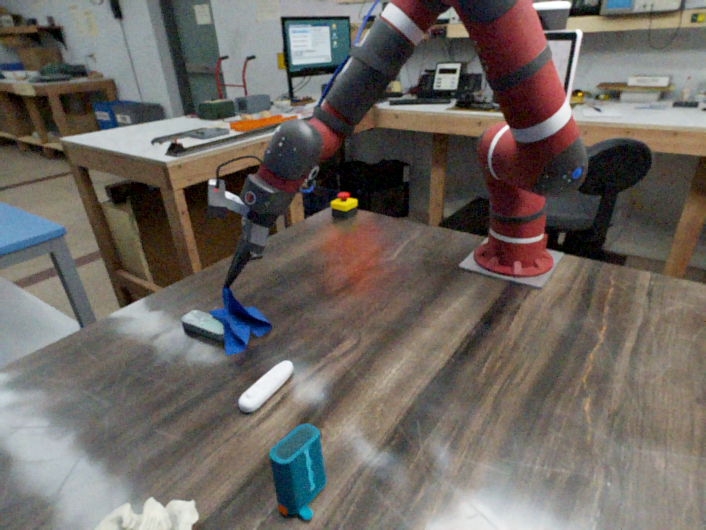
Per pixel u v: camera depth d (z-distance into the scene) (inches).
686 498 23.78
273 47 146.61
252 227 33.11
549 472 25.31
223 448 27.60
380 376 32.77
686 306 39.41
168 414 30.29
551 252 48.90
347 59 35.29
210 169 67.44
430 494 24.35
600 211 72.59
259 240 33.11
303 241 54.88
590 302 40.49
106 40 200.65
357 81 33.58
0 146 250.39
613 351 34.37
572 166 32.65
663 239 102.64
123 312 41.95
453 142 122.89
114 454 27.58
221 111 90.34
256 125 80.03
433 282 44.72
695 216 82.17
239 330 37.12
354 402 30.56
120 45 196.01
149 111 190.68
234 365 34.51
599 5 85.25
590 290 42.30
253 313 39.81
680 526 22.50
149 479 25.90
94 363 35.45
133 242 81.47
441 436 27.76
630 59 93.00
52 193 169.08
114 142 73.77
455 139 122.20
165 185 63.93
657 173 98.19
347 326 38.53
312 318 39.82
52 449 28.15
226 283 36.40
